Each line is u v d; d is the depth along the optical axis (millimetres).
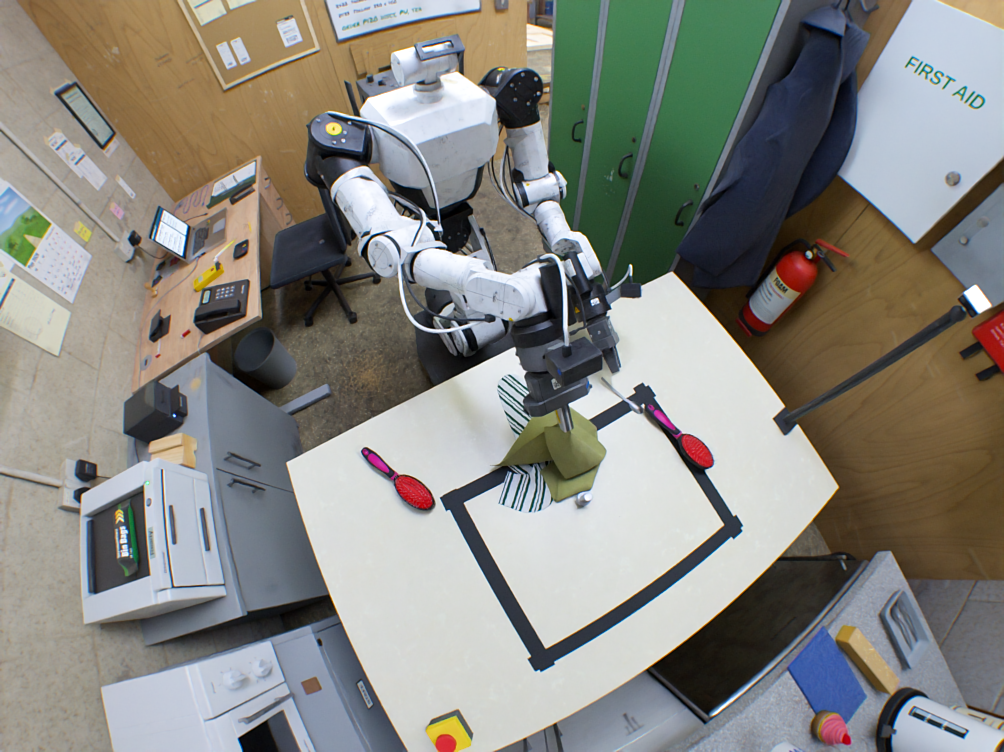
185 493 690
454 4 1444
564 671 574
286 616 1256
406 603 649
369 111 568
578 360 456
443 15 1480
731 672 540
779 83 516
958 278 475
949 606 572
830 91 463
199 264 1245
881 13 373
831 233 832
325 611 1275
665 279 992
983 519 533
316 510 741
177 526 616
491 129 629
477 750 500
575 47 946
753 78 530
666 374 854
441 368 1588
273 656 619
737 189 758
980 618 452
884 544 921
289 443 1441
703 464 717
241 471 992
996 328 428
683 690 581
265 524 986
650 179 1026
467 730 506
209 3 898
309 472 782
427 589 663
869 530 990
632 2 651
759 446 753
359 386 1758
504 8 1564
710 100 663
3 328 489
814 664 426
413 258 595
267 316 2015
